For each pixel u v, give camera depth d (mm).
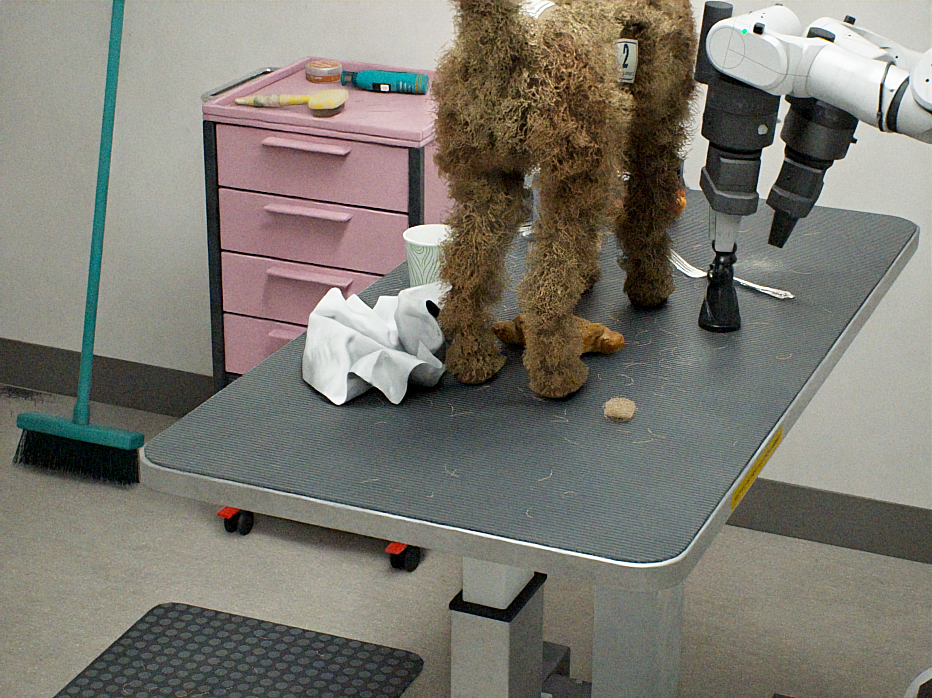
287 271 3539
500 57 2100
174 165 4105
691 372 2380
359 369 2256
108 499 3946
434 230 2542
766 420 2251
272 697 3256
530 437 2202
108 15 4045
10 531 3815
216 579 3644
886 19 3416
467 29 2068
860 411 3681
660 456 2158
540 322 2230
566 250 2205
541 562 1972
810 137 2507
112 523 3849
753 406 2287
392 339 2360
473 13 2066
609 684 2974
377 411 2264
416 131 3355
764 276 2698
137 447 3971
